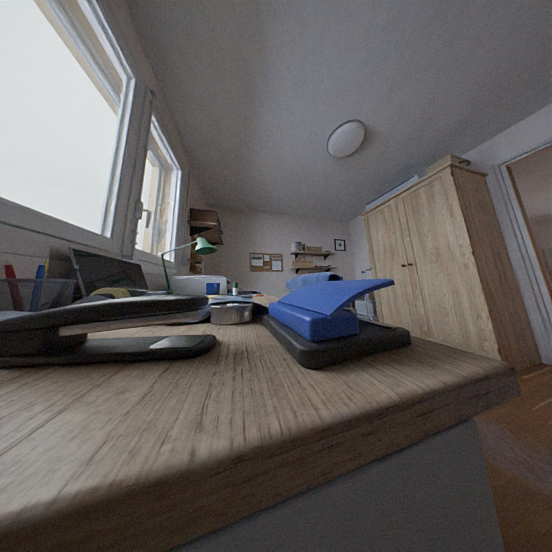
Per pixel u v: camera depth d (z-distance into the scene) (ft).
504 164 3.951
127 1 2.076
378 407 0.195
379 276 5.744
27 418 0.186
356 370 0.274
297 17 2.228
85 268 1.347
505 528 1.149
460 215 3.637
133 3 2.091
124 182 2.024
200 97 3.142
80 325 0.354
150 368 0.296
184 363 0.313
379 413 0.191
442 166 3.906
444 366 0.281
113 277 1.633
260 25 2.289
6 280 0.837
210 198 6.729
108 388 0.239
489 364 0.285
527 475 1.459
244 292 2.351
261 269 7.496
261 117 3.539
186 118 3.527
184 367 0.297
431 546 0.179
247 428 0.167
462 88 3.085
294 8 2.155
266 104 3.288
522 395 2.476
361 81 2.946
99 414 0.190
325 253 8.017
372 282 0.411
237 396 0.216
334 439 0.170
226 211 7.546
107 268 1.596
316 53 2.578
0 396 0.226
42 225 1.183
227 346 0.397
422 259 4.403
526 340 3.419
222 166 4.955
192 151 4.386
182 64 2.673
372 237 6.057
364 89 3.069
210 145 4.212
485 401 0.246
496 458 1.604
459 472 0.208
